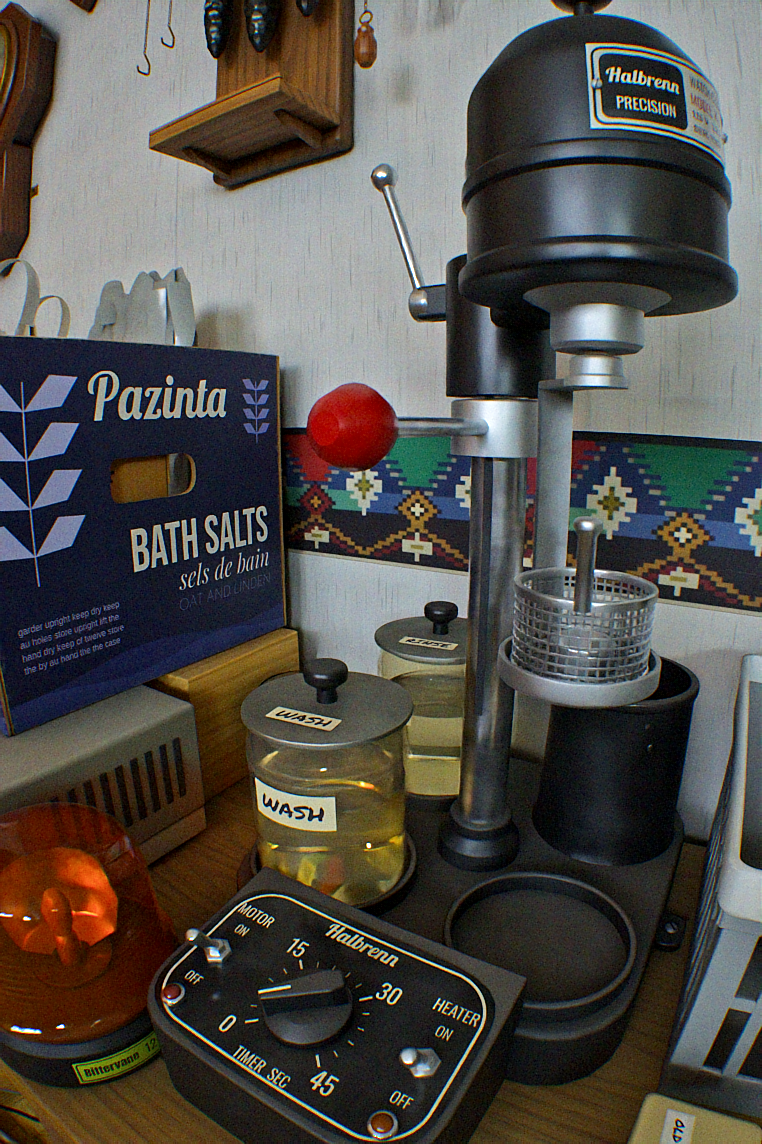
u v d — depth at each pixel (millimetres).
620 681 256
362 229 535
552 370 315
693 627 454
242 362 534
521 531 342
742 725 297
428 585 576
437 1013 242
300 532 646
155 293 545
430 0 443
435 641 448
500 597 346
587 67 168
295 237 576
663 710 350
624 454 458
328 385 591
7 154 764
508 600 347
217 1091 227
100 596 442
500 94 189
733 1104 227
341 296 562
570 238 184
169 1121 239
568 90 173
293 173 561
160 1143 227
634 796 364
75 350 395
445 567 563
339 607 638
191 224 646
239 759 564
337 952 278
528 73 178
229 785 555
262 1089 211
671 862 371
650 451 446
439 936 322
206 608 537
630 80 166
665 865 368
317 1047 230
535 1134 235
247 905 310
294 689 370
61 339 384
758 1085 219
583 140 174
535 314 262
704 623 449
